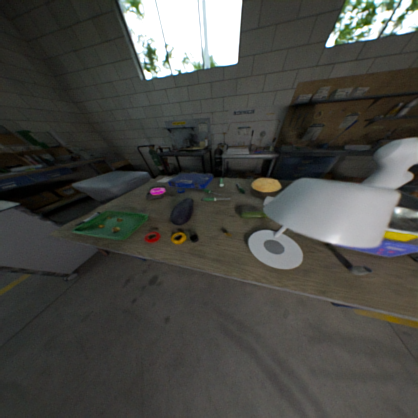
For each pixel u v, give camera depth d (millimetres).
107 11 1360
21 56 1687
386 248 334
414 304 276
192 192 848
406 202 632
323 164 1704
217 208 657
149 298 851
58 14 1451
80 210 1938
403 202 643
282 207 212
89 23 1457
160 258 407
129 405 516
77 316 782
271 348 632
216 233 496
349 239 156
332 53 1276
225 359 608
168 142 2514
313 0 1081
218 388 541
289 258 372
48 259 832
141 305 818
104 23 1432
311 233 173
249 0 1142
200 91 1749
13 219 674
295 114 1720
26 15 1511
